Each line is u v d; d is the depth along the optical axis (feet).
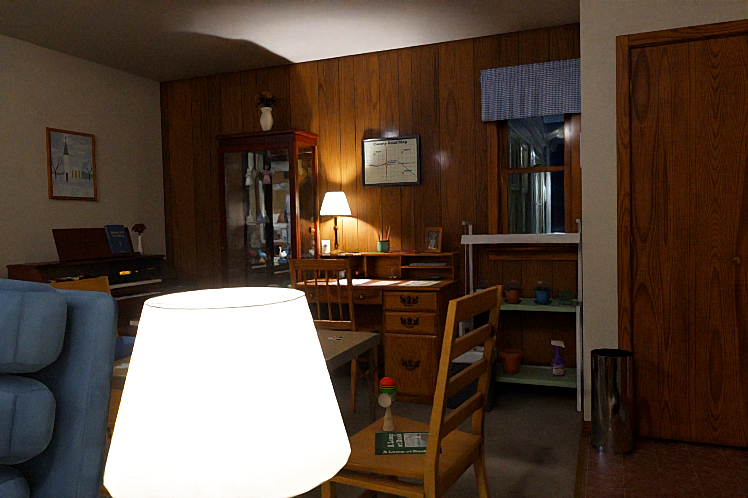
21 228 12.644
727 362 9.402
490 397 11.453
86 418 3.969
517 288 12.488
